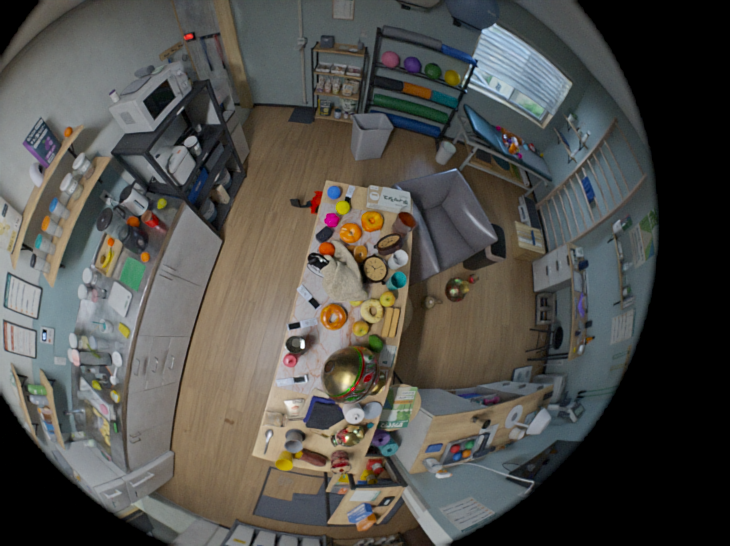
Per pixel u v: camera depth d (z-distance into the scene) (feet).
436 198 4.937
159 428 3.180
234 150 6.584
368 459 2.637
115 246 3.811
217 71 8.272
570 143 4.072
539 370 3.719
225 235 6.926
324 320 2.754
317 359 2.634
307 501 2.683
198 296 5.531
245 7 5.196
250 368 5.114
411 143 8.568
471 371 4.533
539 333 4.100
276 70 7.973
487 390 3.515
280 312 5.834
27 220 1.282
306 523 1.918
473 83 5.983
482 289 5.702
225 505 2.266
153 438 2.781
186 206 4.468
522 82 4.285
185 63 4.709
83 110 2.313
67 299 2.548
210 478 3.012
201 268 5.536
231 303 5.958
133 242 3.414
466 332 5.156
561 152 4.838
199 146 5.149
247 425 4.271
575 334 2.289
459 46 4.676
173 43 3.859
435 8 3.760
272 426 2.168
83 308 2.994
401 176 7.757
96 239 3.503
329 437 2.067
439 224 5.050
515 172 7.136
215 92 5.122
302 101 9.310
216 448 3.758
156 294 3.786
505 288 5.592
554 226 5.526
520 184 6.982
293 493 2.909
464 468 1.359
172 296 4.355
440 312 5.550
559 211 5.225
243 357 5.256
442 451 1.902
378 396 2.333
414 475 1.676
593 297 2.332
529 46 2.891
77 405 1.720
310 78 8.085
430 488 1.123
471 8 2.435
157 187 4.772
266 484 3.120
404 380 4.755
